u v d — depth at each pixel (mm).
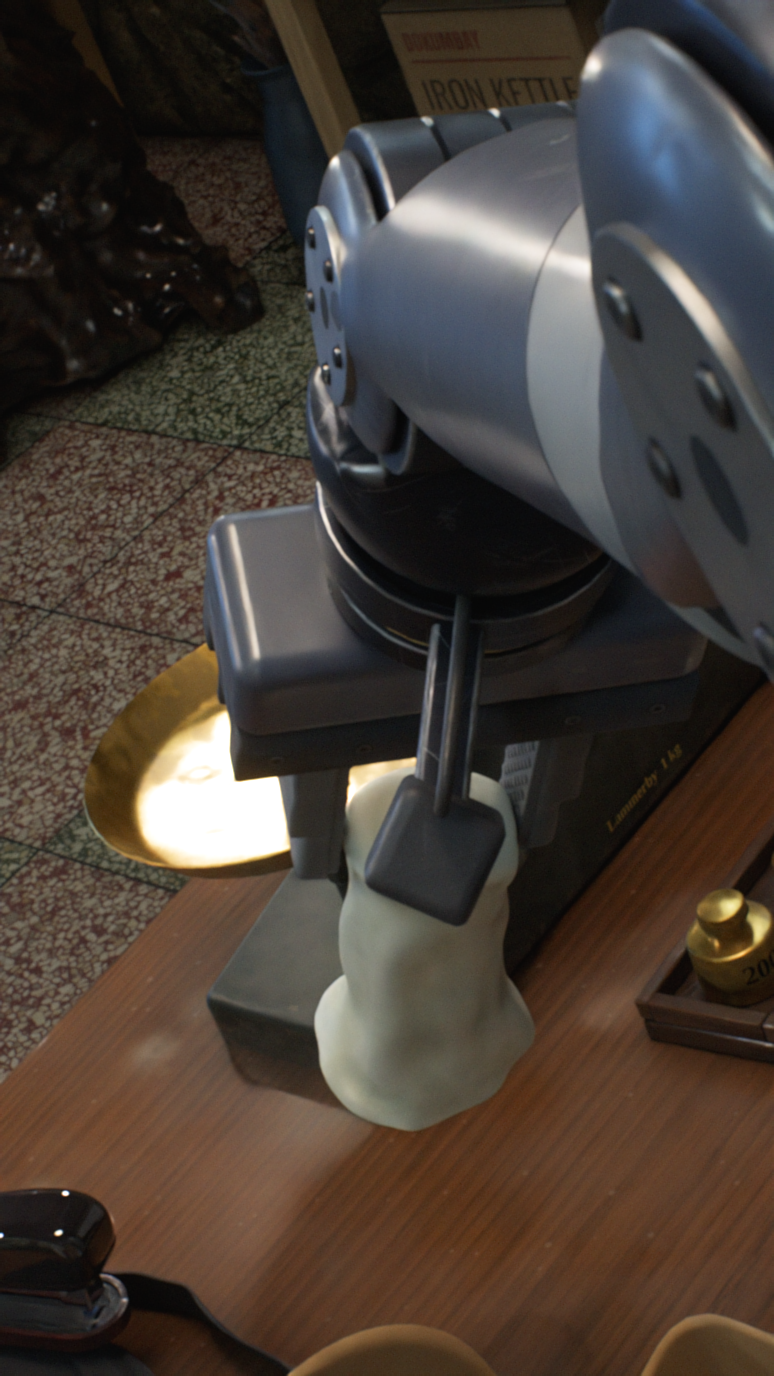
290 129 3597
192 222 4060
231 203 4065
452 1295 1042
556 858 1170
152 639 3270
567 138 548
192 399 3666
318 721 741
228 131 4220
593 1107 1091
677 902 1163
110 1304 1045
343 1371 588
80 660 3287
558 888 1173
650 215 300
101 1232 1023
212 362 3724
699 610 439
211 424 3601
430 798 673
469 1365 617
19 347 3756
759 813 1188
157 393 3709
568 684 749
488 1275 1044
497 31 3328
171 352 3782
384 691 735
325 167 3609
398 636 717
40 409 3784
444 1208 1077
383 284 594
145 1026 1215
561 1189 1064
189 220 3924
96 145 3689
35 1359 1049
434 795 674
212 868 1072
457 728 670
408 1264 1061
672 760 1214
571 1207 1056
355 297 616
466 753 689
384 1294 1054
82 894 2950
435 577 682
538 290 487
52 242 3697
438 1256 1059
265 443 3520
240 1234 1102
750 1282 1000
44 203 3696
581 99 320
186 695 1178
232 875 1081
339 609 731
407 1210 1082
